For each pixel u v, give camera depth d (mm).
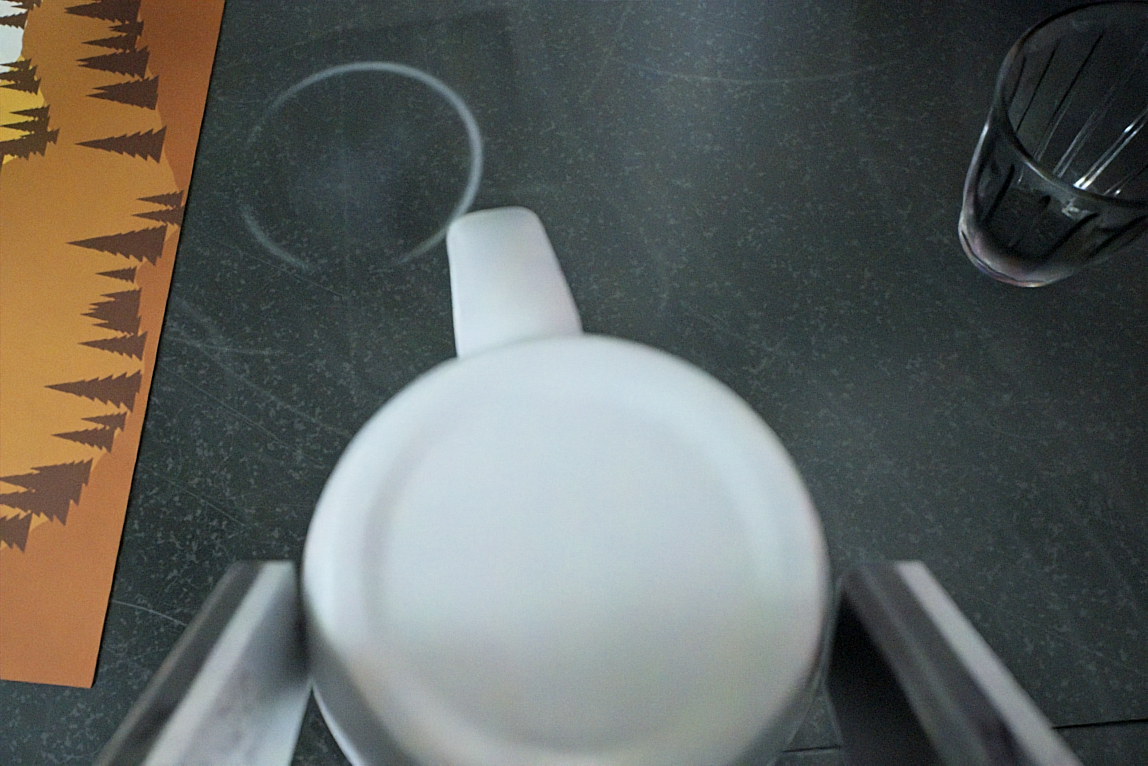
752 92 381
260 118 407
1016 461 328
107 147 412
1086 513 321
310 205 392
